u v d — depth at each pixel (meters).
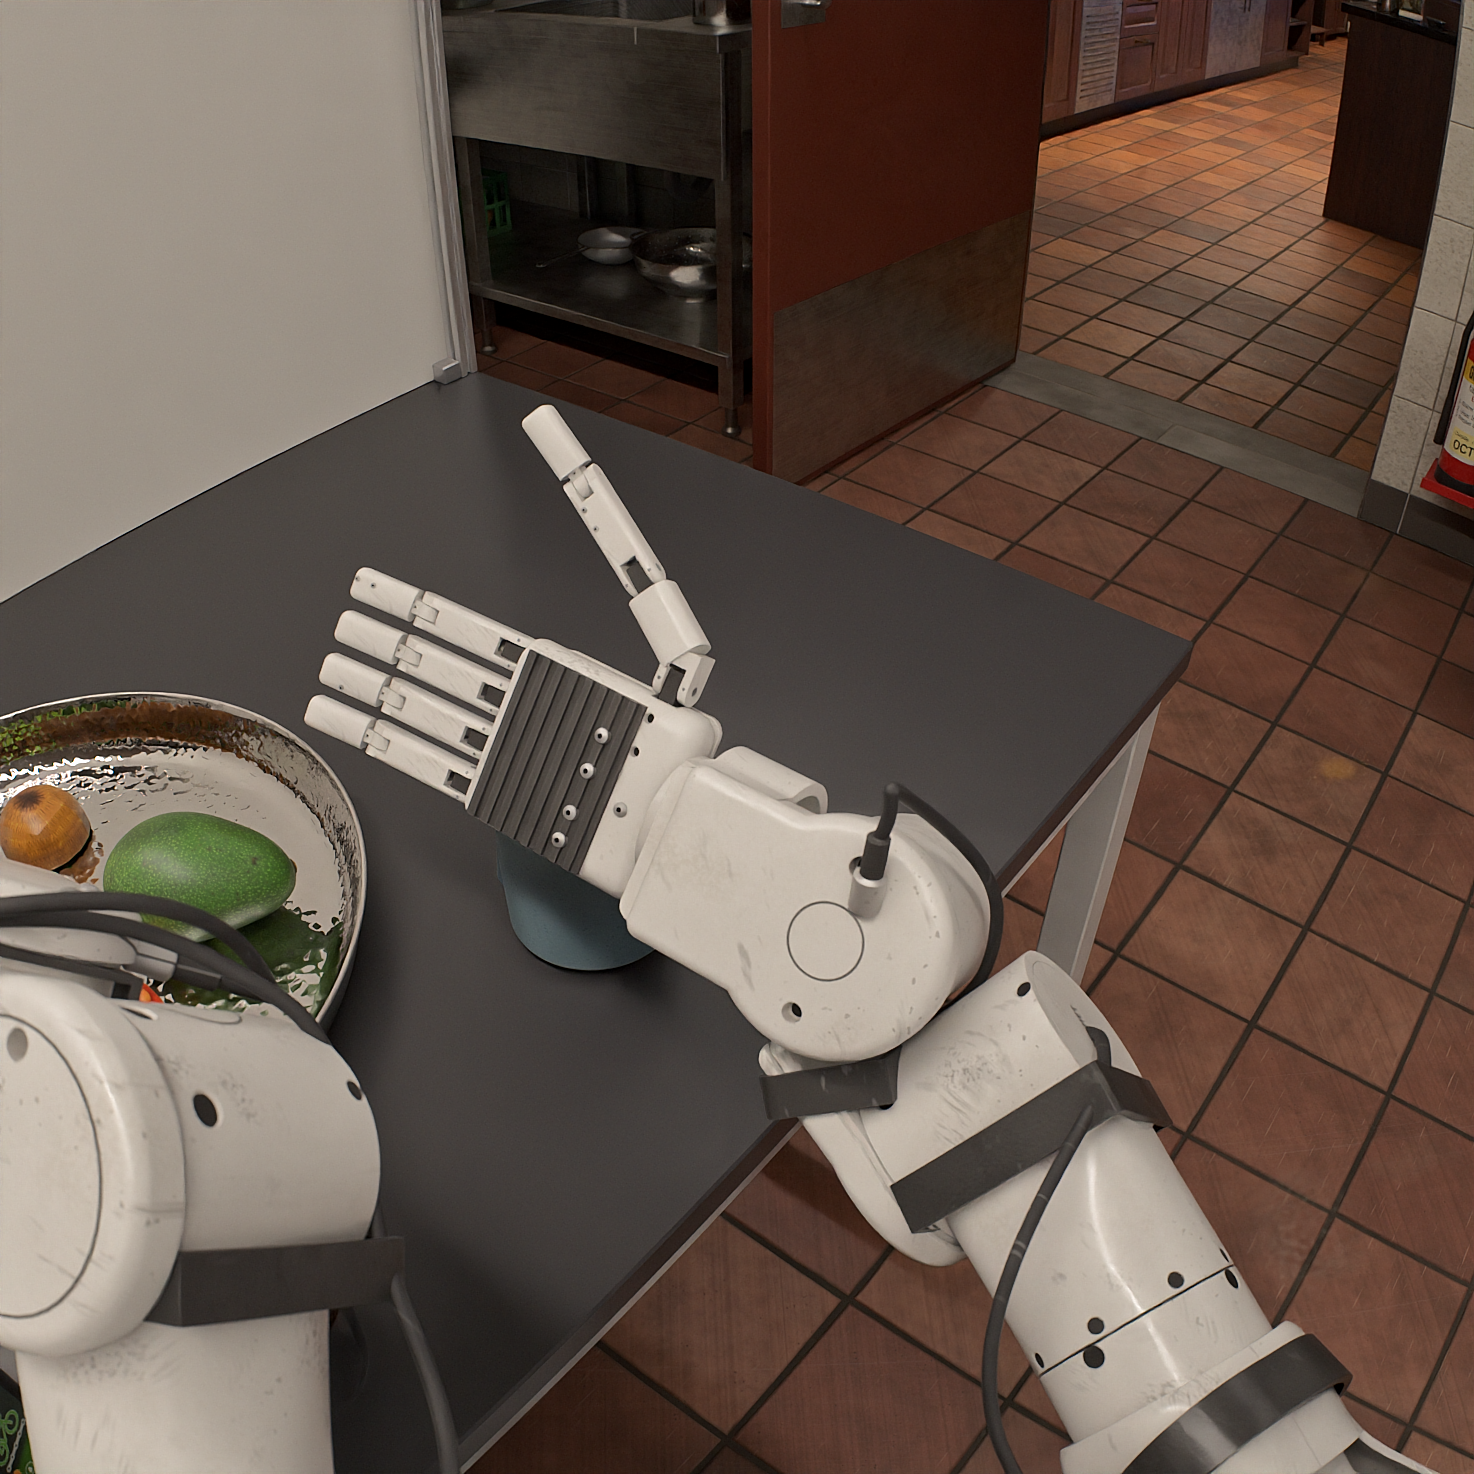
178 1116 0.236
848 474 2.626
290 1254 0.258
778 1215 1.363
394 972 0.621
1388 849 1.771
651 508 0.961
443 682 0.523
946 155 2.423
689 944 0.427
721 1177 0.534
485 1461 1.140
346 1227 0.288
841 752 0.745
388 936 0.639
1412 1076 1.462
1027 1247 0.364
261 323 0.975
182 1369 0.232
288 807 0.706
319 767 0.683
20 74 0.703
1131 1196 0.377
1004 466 2.652
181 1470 0.226
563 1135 0.550
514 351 3.150
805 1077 0.428
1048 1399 1.182
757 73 1.948
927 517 2.488
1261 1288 1.260
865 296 2.432
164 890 0.586
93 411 0.886
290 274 0.975
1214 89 6.249
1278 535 2.457
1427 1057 1.482
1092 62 4.898
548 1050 0.586
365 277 1.038
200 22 0.794
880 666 0.807
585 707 0.491
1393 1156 1.374
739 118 2.297
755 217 2.126
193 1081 0.247
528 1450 1.152
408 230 1.050
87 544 0.933
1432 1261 1.258
